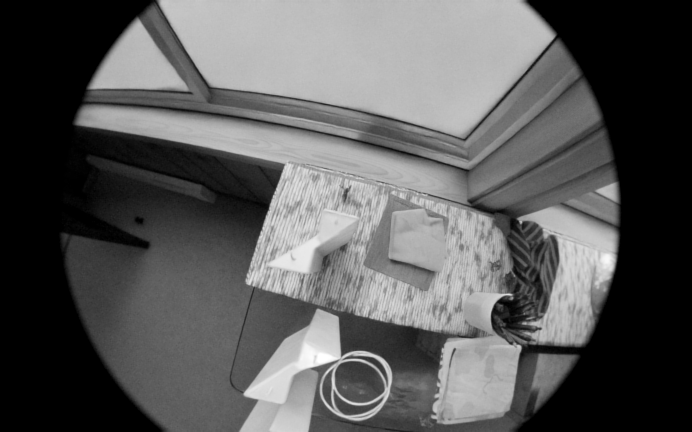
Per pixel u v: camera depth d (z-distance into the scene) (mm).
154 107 591
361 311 400
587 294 403
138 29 314
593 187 274
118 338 995
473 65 313
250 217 1230
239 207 1246
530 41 234
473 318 363
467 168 534
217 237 1194
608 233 497
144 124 572
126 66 428
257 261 412
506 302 303
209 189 1220
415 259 405
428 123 488
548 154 272
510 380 344
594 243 488
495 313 310
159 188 1272
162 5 293
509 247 432
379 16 283
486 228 448
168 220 1214
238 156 558
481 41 269
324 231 255
